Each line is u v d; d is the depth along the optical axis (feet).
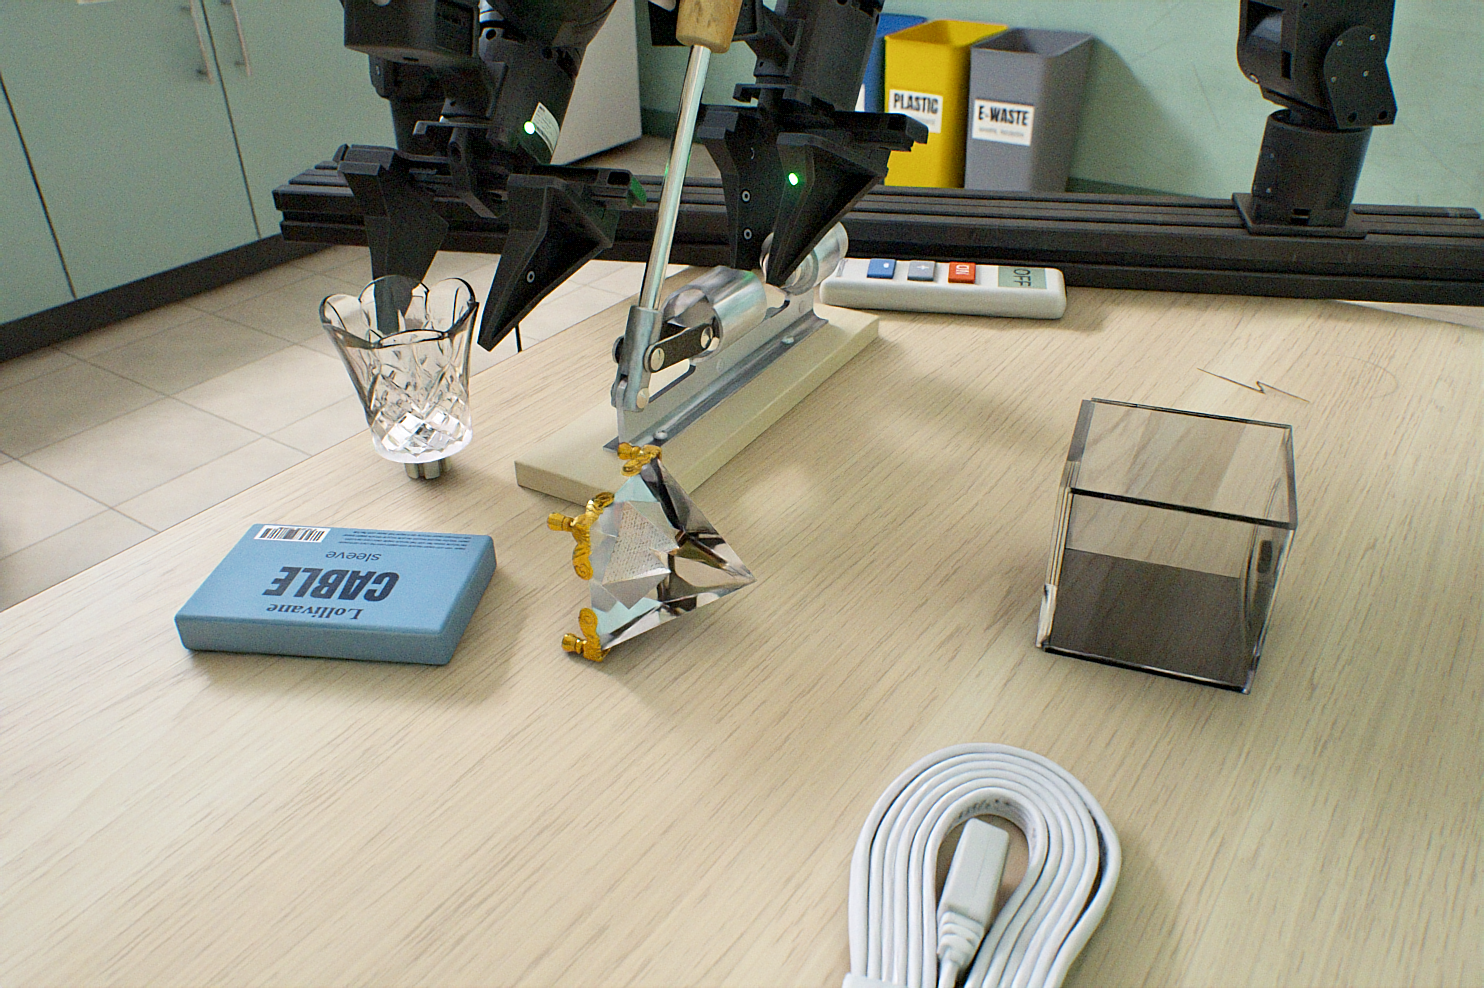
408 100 2.697
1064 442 2.003
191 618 1.521
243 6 8.529
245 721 1.436
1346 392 2.147
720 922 1.176
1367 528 1.767
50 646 1.566
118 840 1.279
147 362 8.088
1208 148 9.731
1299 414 2.077
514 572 1.696
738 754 1.376
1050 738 1.393
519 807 1.310
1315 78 2.286
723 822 1.288
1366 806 1.298
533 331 8.467
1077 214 2.609
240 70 8.648
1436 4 8.448
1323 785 1.325
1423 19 8.529
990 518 1.803
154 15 8.033
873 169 2.057
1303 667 1.498
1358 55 2.245
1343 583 1.649
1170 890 1.204
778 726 1.416
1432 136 8.810
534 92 1.896
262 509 1.852
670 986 1.115
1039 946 1.095
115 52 7.894
